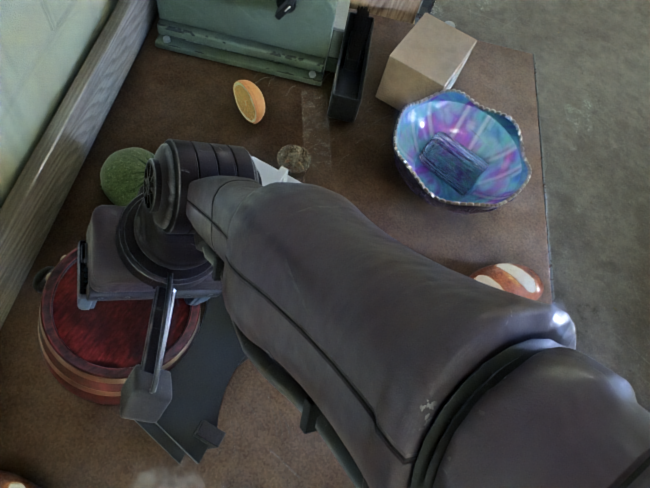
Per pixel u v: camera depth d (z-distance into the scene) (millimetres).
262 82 873
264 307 143
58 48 664
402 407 88
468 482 75
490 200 772
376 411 96
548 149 2102
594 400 77
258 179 255
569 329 101
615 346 1709
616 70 2428
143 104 809
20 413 573
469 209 711
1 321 609
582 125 2205
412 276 108
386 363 95
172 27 855
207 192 211
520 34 2441
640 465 70
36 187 623
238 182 206
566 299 1767
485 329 85
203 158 238
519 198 842
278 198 151
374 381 98
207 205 209
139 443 578
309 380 124
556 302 1754
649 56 2524
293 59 869
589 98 2298
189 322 446
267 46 869
